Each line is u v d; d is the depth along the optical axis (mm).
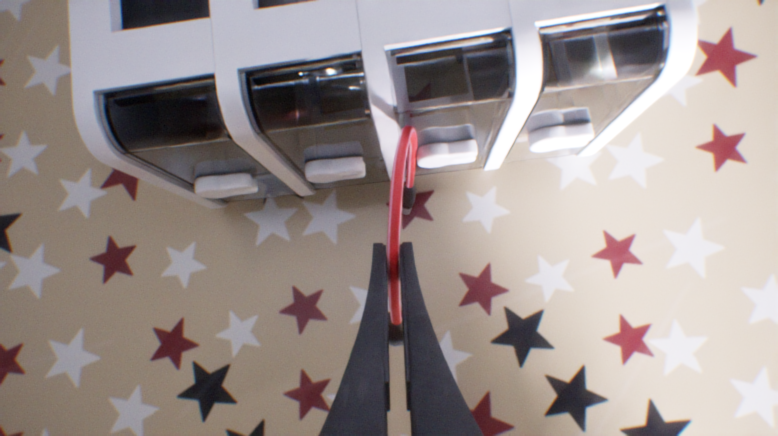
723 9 366
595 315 342
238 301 358
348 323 352
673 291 341
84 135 220
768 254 341
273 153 256
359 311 352
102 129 221
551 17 210
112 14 225
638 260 346
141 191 374
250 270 361
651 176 353
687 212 348
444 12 214
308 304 355
